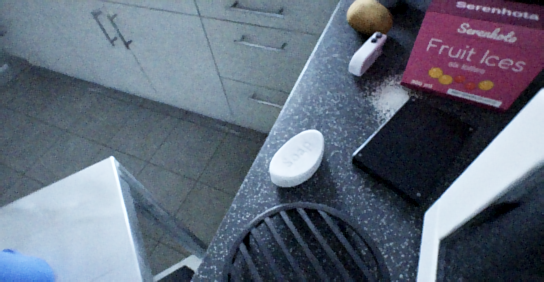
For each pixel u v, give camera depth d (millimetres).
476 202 203
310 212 355
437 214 280
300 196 369
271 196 373
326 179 379
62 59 1773
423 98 443
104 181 535
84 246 464
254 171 398
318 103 460
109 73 1657
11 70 2132
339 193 365
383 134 390
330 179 378
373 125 423
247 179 392
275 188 379
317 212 339
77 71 1822
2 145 1748
